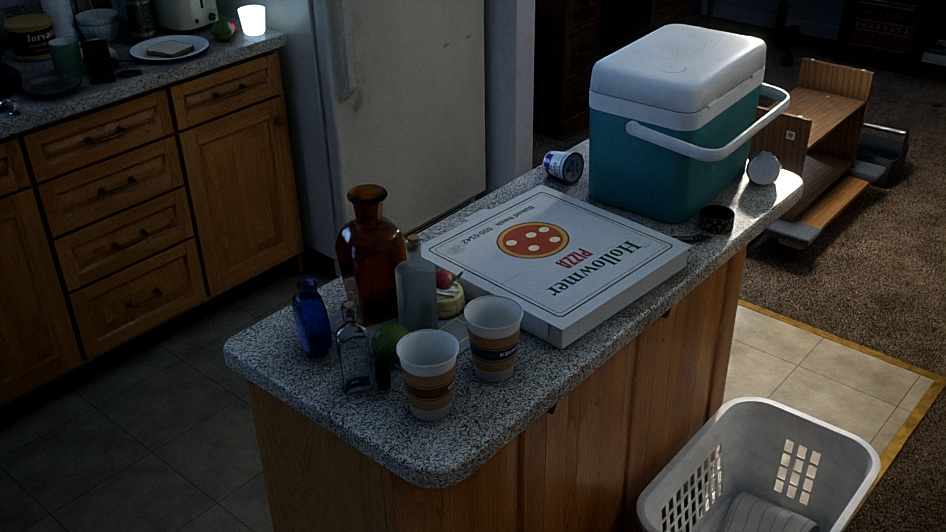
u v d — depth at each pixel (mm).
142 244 2856
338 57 2970
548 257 1691
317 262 3487
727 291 2207
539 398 1427
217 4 3221
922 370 2914
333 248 3360
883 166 3918
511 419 1386
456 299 1593
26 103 2501
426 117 3385
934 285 3325
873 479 2149
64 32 2887
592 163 1928
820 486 2357
